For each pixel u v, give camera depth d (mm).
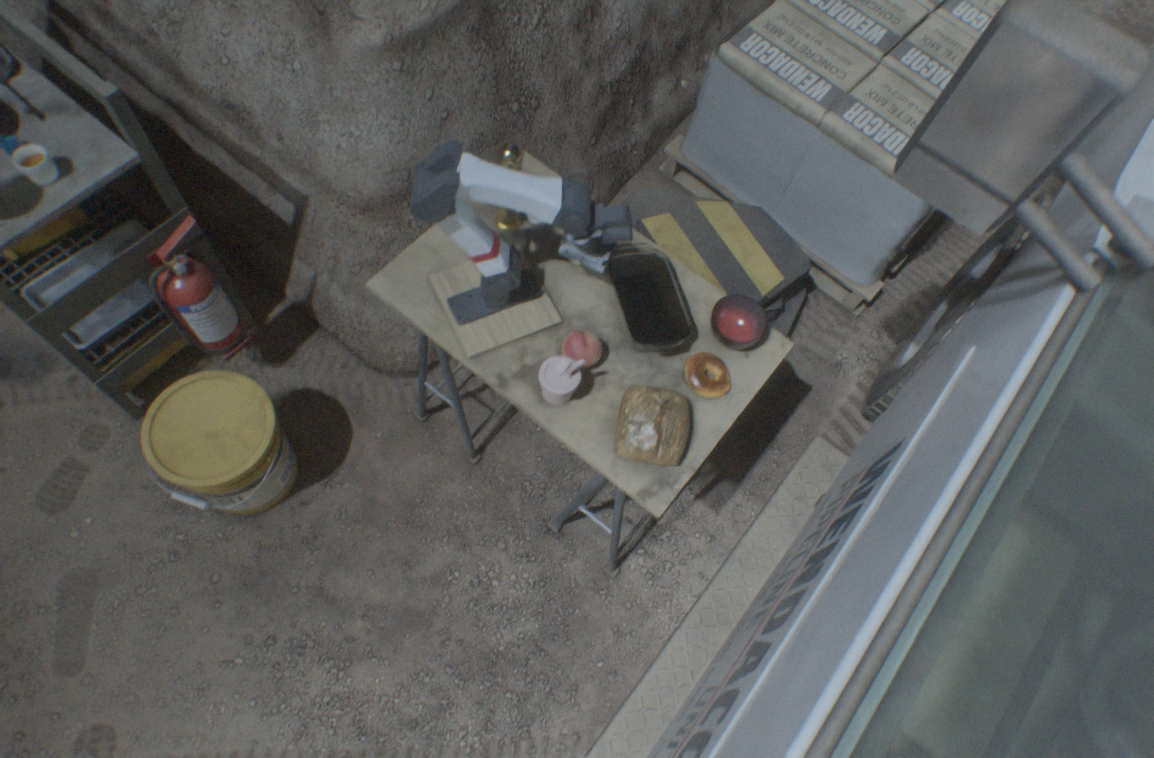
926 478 1104
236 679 2018
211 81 2253
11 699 1939
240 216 2437
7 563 2069
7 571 2061
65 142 1677
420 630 2122
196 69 2261
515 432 2396
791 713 915
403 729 2016
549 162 2559
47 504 2144
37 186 1623
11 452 2191
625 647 2168
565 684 2109
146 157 1714
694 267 2367
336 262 2341
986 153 1070
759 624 1442
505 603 2179
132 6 2385
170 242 1804
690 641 1804
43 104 1711
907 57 2442
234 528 2176
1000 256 1963
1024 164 1047
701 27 2962
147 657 2015
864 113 2316
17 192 1612
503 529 2266
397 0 1902
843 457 2050
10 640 1993
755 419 2514
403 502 2264
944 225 2955
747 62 2350
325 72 2072
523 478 2338
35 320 1743
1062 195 1774
